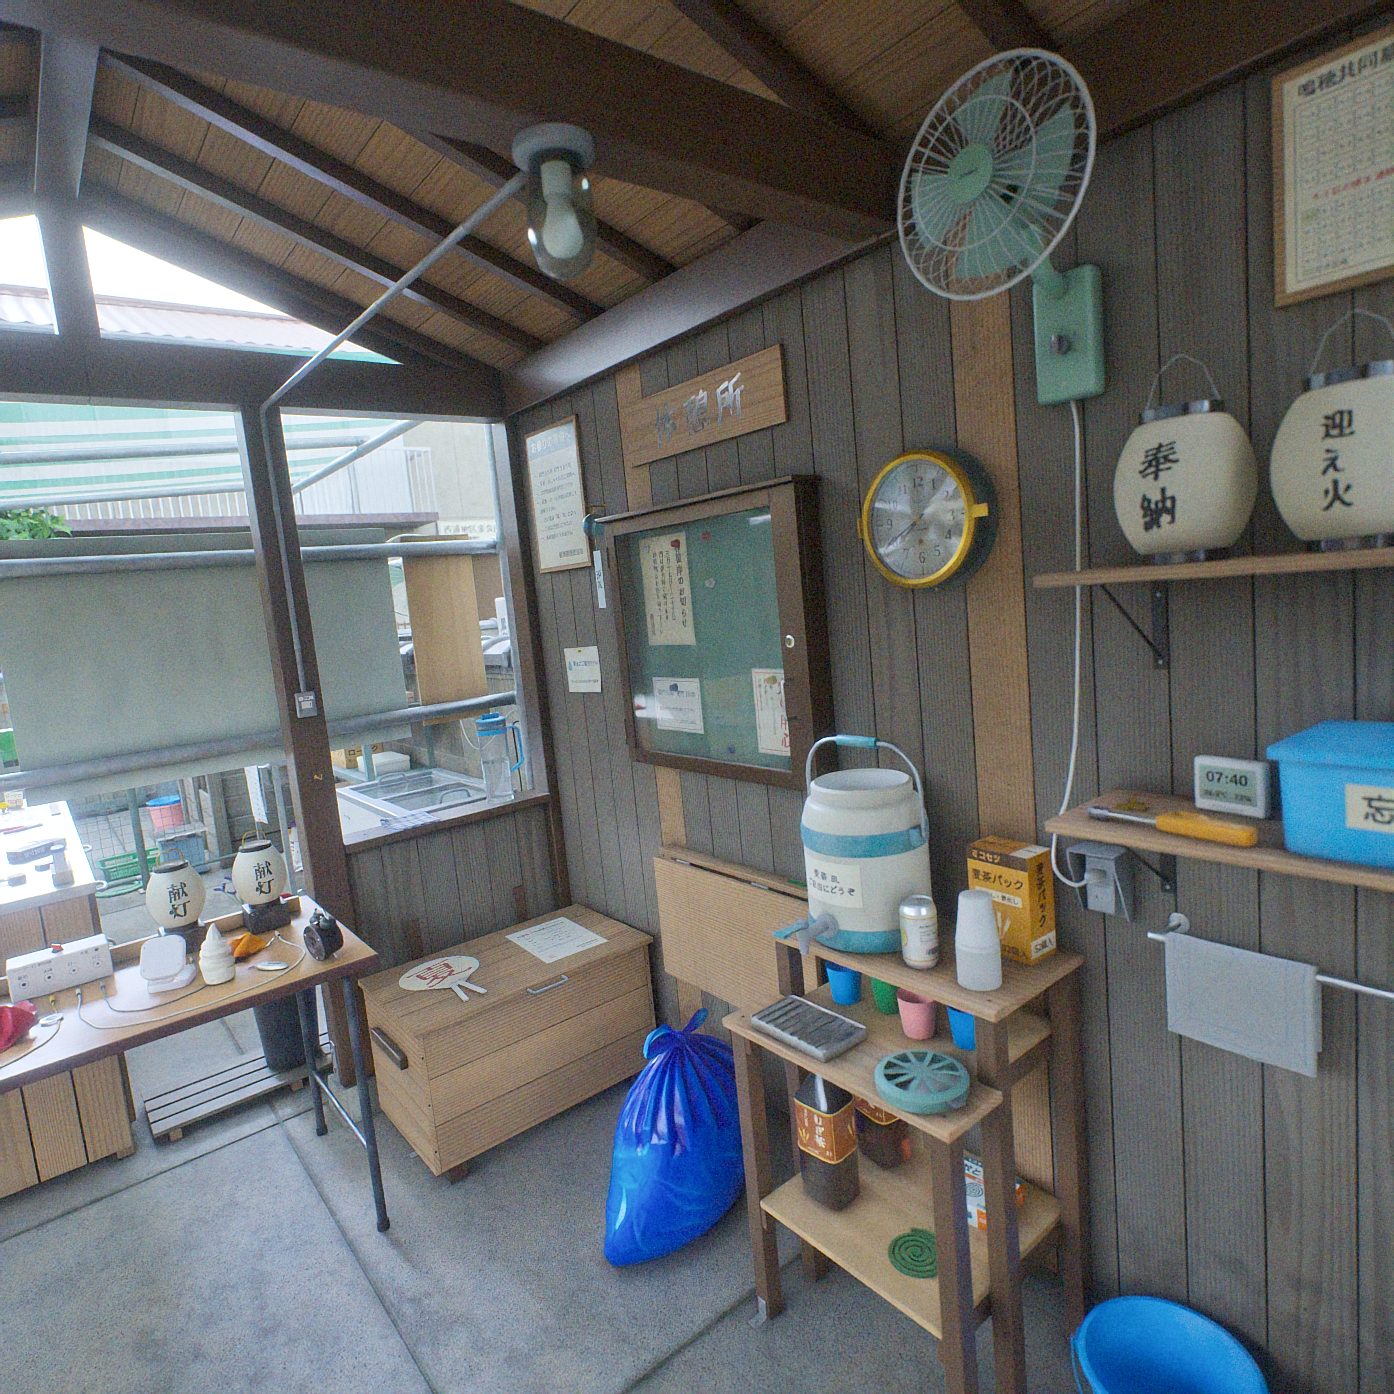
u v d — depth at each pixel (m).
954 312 1.589
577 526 2.689
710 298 2.032
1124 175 1.330
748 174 1.375
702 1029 2.580
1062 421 1.461
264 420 2.423
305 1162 2.473
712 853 2.412
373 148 1.947
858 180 1.537
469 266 2.372
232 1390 1.748
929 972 1.555
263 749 2.766
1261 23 1.137
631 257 2.122
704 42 1.513
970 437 1.600
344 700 2.919
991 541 1.593
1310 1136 1.324
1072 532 1.476
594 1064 2.568
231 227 2.381
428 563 3.086
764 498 1.940
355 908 2.686
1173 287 1.300
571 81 1.172
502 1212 2.187
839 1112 1.687
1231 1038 1.308
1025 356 1.495
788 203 1.474
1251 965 1.272
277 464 2.463
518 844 3.031
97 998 1.987
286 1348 1.837
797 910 2.068
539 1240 2.079
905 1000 1.653
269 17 0.939
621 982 2.619
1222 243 1.242
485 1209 2.204
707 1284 1.900
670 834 2.560
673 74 1.278
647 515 2.292
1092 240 1.381
